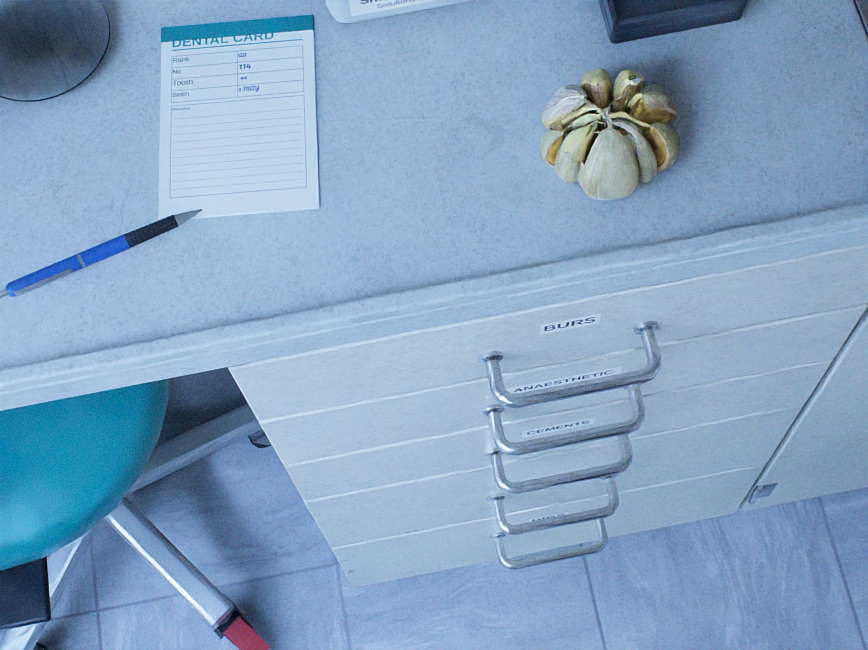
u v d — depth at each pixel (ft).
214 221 2.829
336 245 2.791
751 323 3.157
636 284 2.795
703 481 4.524
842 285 3.035
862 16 2.928
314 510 3.963
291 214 2.825
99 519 3.993
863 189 2.769
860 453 4.568
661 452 4.080
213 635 5.377
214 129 2.905
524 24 2.969
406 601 5.384
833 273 2.955
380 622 5.358
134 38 3.015
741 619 5.281
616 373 3.309
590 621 5.312
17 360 2.735
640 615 5.309
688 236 2.752
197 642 5.371
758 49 2.910
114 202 2.860
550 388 2.984
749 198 2.777
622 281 2.766
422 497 4.051
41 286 2.795
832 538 5.380
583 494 4.384
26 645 5.077
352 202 2.827
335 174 2.855
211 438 5.324
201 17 3.026
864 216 2.704
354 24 2.995
